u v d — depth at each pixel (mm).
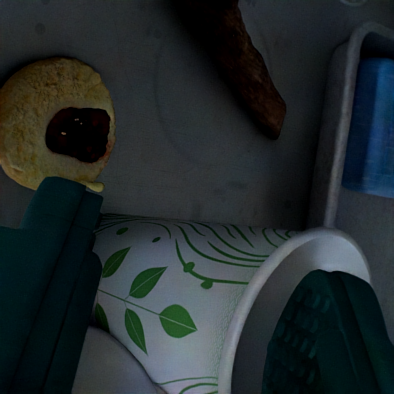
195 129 319
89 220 102
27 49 253
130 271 240
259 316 274
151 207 309
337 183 360
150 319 224
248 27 331
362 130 382
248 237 220
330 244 231
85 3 266
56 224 96
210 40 297
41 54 257
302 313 118
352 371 90
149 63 293
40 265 85
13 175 250
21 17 248
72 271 88
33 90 243
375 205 438
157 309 222
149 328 224
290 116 365
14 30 247
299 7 355
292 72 360
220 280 207
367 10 399
